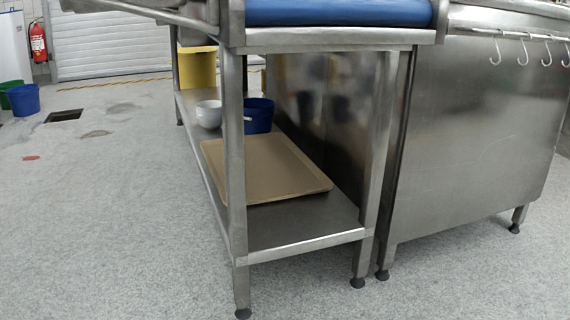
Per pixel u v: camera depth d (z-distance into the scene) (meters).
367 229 1.056
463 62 0.917
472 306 1.069
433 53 0.871
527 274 1.187
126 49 3.786
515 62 0.990
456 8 0.841
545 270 1.199
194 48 2.603
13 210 1.465
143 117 2.610
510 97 1.040
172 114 2.674
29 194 1.596
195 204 1.586
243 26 0.578
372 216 1.042
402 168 0.987
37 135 2.280
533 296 1.087
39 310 0.987
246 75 2.503
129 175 1.806
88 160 1.950
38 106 2.730
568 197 1.678
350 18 0.657
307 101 1.514
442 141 1.003
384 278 1.182
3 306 0.977
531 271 1.199
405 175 1.002
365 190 1.019
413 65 0.874
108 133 2.317
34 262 1.180
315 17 0.633
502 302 1.075
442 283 1.169
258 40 0.596
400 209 1.051
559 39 0.926
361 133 1.152
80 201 1.567
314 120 1.475
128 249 1.291
